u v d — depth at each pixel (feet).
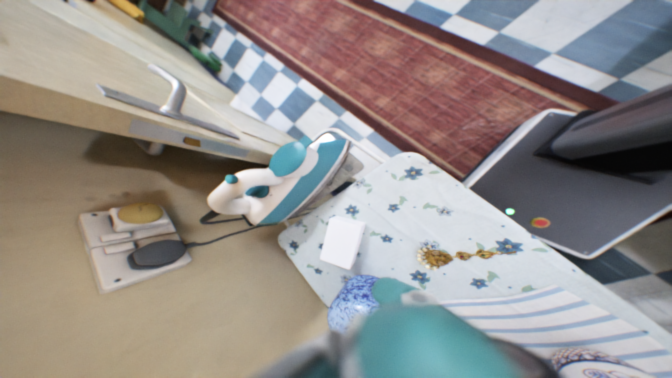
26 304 0.532
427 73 3.117
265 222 0.952
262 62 4.916
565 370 0.494
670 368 0.478
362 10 3.584
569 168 1.870
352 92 3.758
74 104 0.508
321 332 1.092
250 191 0.798
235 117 1.963
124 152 1.182
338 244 0.822
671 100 1.070
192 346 0.688
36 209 0.702
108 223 0.752
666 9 2.024
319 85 4.107
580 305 0.548
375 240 0.837
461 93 2.910
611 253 2.277
